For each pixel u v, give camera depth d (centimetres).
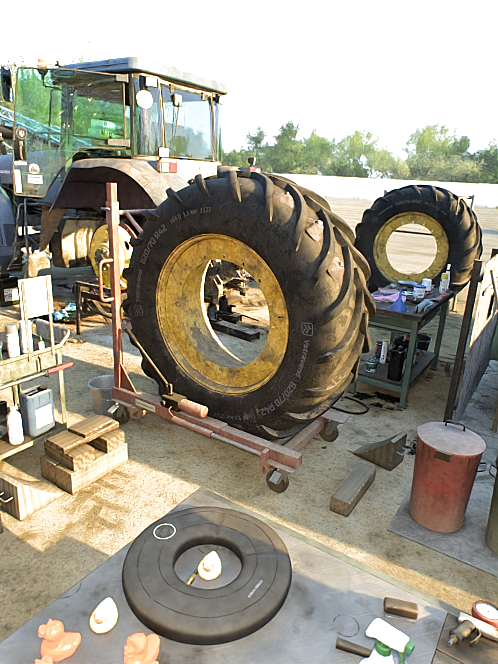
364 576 146.9
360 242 758.8
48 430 315.8
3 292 661.3
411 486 316.9
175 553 145.9
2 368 276.0
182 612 124.7
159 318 358.4
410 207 706.7
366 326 299.9
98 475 307.3
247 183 295.3
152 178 506.9
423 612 135.6
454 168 4902.4
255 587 133.9
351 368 297.8
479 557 259.0
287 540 159.9
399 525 280.2
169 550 145.7
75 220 635.9
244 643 124.0
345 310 283.1
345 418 358.1
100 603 133.3
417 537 271.4
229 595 131.0
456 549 263.9
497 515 258.7
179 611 125.1
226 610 126.4
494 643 127.5
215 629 121.6
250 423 327.8
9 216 677.4
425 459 270.1
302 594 139.5
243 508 174.2
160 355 362.0
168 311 359.1
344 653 122.7
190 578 136.9
